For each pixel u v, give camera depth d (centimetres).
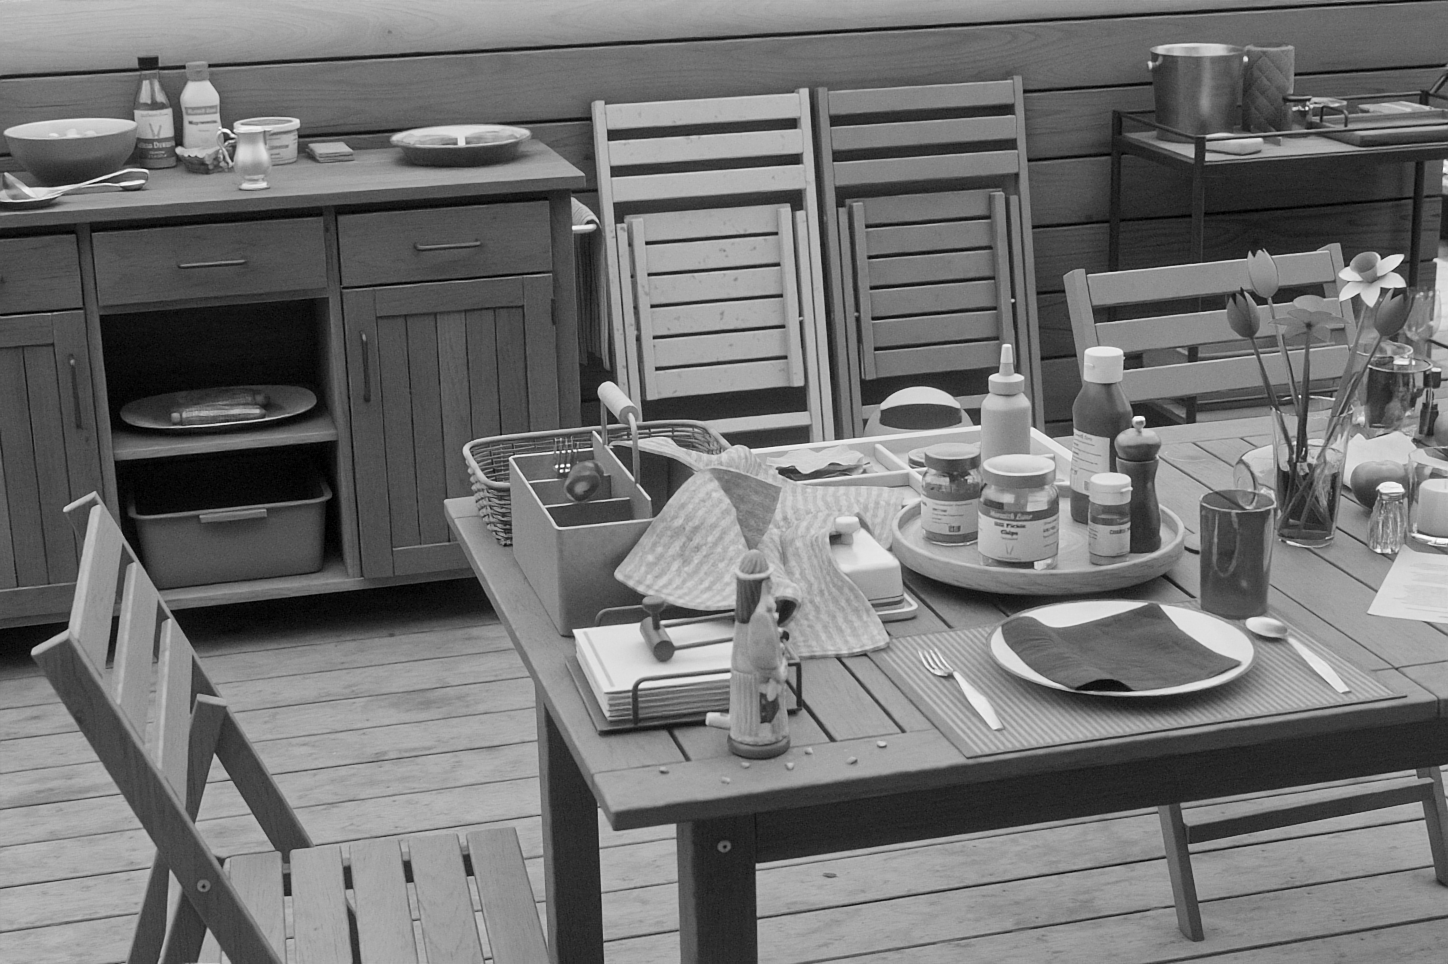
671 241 485.7
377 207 425.9
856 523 245.3
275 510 439.7
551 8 466.2
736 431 482.7
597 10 468.7
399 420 436.0
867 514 266.2
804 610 240.2
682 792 202.1
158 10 446.8
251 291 421.8
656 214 477.6
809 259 485.0
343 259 424.6
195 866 213.6
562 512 243.7
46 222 407.8
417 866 252.1
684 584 234.1
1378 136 475.5
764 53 480.1
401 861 253.5
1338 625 236.6
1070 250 509.9
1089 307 339.1
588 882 288.2
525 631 240.2
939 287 494.0
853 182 484.5
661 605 220.9
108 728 208.3
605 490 253.9
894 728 214.3
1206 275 345.3
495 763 393.2
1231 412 487.6
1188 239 516.6
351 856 255.0
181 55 450.1
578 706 220.9
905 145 486.9
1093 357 253.4
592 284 460.6
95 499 244.9
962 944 330.0
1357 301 532.0
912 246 491.8
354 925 264.0
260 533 440.6
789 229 481.7
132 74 448.7
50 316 413.8
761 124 484.0
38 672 437.5
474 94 466.8
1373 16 513.7
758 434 502.5
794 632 236.9
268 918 241.6
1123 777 220.8
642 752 210.4
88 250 414.5
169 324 462.2
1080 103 501.3
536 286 435.4
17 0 439.8
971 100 489.7
